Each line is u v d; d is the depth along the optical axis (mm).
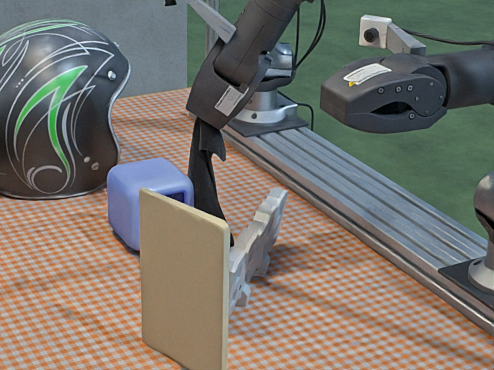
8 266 1486
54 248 1540
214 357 1225
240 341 1327
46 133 1608
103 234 1585
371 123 1149
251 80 1479
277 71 1861
